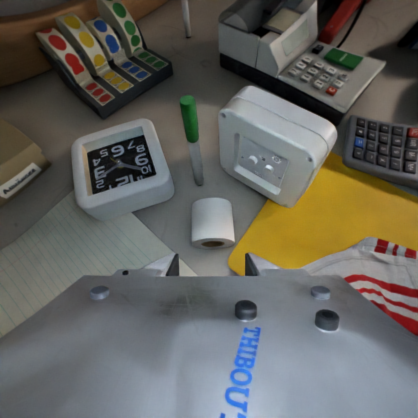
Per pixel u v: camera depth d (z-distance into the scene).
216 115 0.366
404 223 0.280
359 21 0.454
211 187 0.314
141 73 0.369
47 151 0.351
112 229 0.293
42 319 0.060
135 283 0.082
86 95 0.356
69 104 0.392
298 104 0.356
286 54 0.334
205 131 0.353
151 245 0.282
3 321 0.253
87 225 0.296
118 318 0.061
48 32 0.333
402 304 0.241
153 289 0.078
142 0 0.481
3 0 0.397
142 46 0.408
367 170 0.304
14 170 0.293
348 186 0.304
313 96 0.328
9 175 0.293
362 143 0.314
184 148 0.342
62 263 0.276
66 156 0.344
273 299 0.071
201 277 0.087
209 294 0.074
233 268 0.266
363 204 0.293
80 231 0.293
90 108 0.385
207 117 0.365
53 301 0.068
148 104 0.381
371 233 0.277
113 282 0.083
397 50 0.413
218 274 0.267
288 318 0.061
